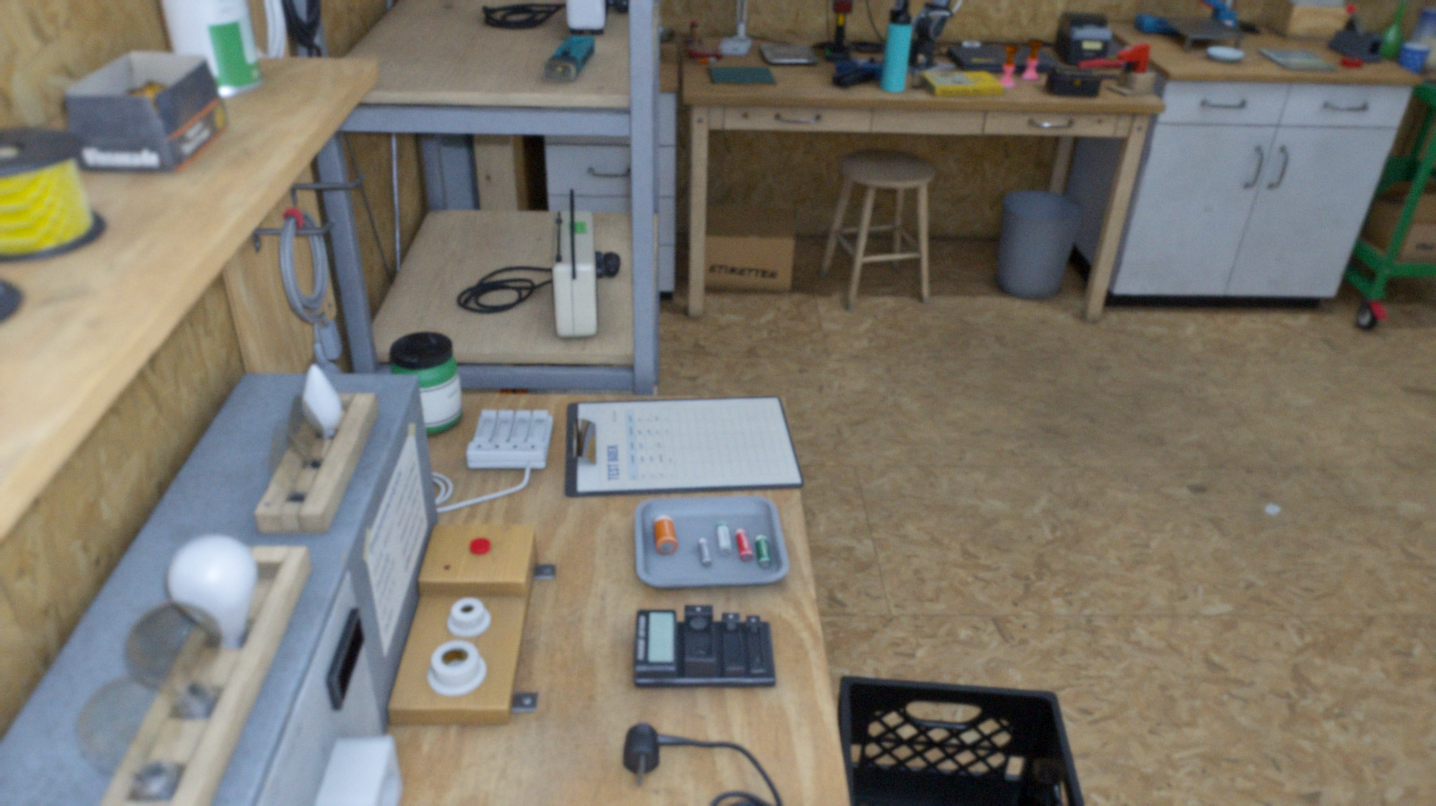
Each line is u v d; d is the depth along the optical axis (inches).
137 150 28.69
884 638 95.38
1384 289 159.18
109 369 20.75
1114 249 141.97
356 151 64.81
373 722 39.96
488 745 41.83
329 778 34.30
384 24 67.22
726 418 61.54
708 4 149.92
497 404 62.42
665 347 138.26
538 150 152.54
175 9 33.73
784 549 50.91
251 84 35.68
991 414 127.03
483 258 75.35
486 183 128.08
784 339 140.97
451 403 59.30
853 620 97.18
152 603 34.59
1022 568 103.88
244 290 46.81
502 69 59.54
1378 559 106.59
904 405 128.15
